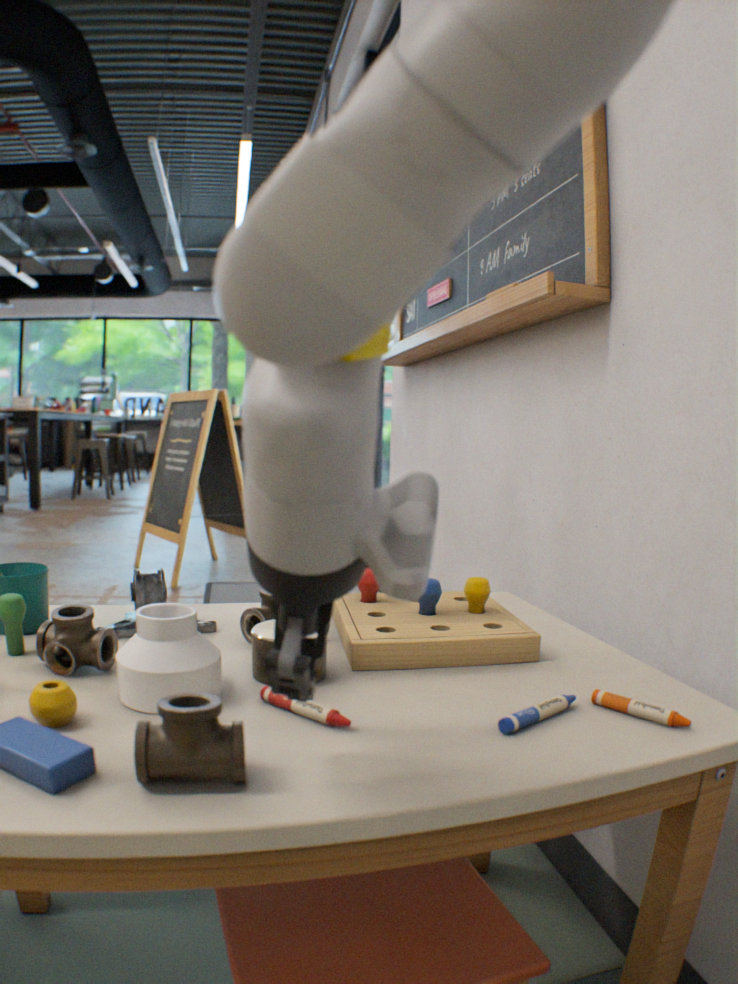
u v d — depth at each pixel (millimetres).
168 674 541
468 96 190
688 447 760
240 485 3161
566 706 575
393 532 370
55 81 3385
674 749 490
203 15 4131
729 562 685
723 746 491
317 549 355
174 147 6693
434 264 237
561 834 479
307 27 4423
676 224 757
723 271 679
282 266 229
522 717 538
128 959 766
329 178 214
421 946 530
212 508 3498
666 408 803
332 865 427
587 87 188
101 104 4046
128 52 4575
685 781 510
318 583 376
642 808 500
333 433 306
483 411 1433
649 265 823
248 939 529
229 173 7574
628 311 880
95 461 7324
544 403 1147
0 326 33638
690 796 515
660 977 545
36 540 4004
